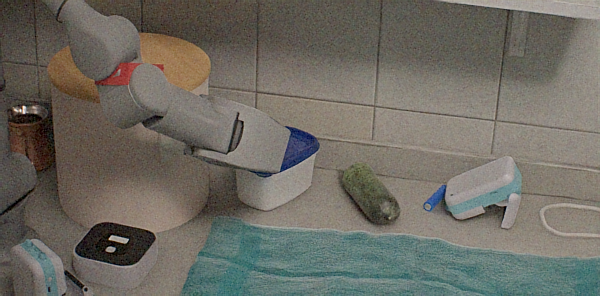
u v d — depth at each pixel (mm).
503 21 1759
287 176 1748
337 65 1827
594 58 1766
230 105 1494
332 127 1875
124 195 1630
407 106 1842
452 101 1828
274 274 1594
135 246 1570
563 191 1854
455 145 1861
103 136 1588
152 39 1760
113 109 1378
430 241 1697
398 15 1777
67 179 1657
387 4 1772
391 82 1827
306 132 1820
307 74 1840
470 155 1848
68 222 1678
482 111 1829
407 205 1806
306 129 1883
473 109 1829
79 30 1352
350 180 1790
